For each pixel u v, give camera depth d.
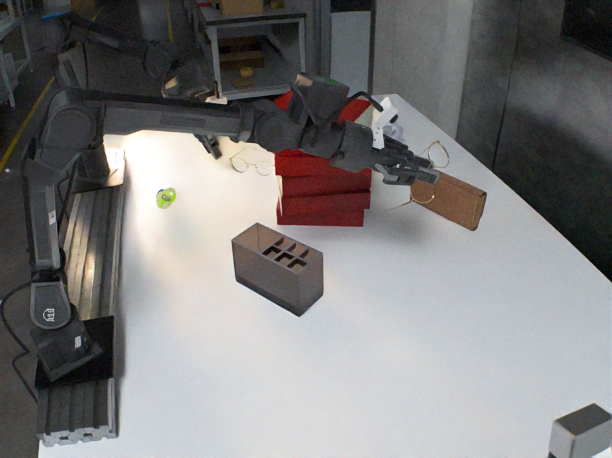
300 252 0.856
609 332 0.814
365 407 0.711
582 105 1.241
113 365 0.717
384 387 0.741
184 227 1.099
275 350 0.806
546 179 1.465
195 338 0.825
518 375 0.749
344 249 1.032
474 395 0.722
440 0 1.666
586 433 0.272
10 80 4.248
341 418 0.695
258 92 3.545
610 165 1.183
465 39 1.709
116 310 0.876
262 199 1.196
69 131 0.518
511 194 1.220
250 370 0.770
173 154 1.407
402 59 2.071
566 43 1.241
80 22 0.958
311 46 3.375
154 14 7.489
